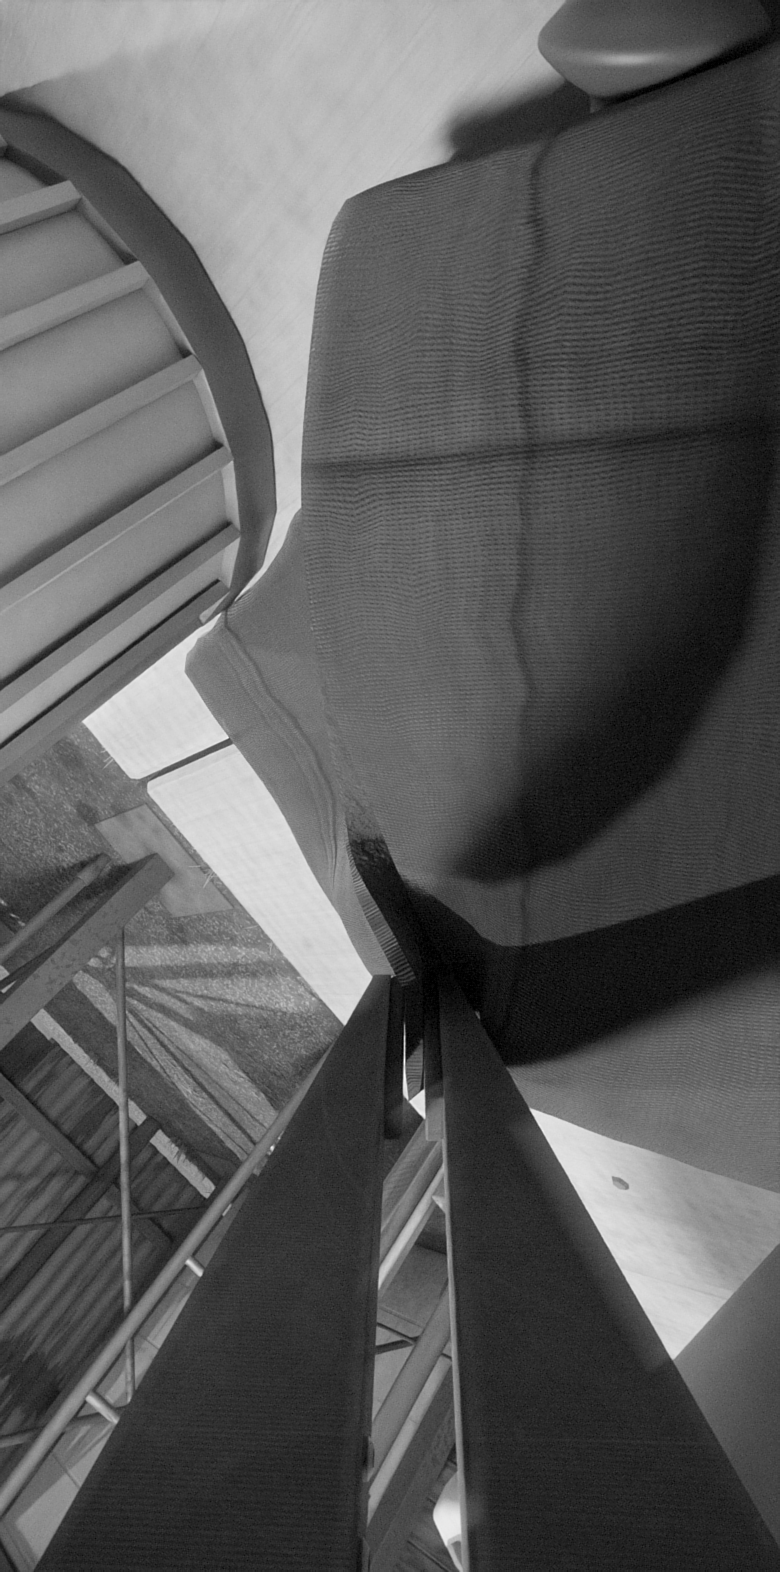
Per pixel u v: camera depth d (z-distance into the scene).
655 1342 0.061
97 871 2.363
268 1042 2.600
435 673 0.092
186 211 0.128
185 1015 2.889
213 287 0.134
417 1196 1.738
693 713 0.081
